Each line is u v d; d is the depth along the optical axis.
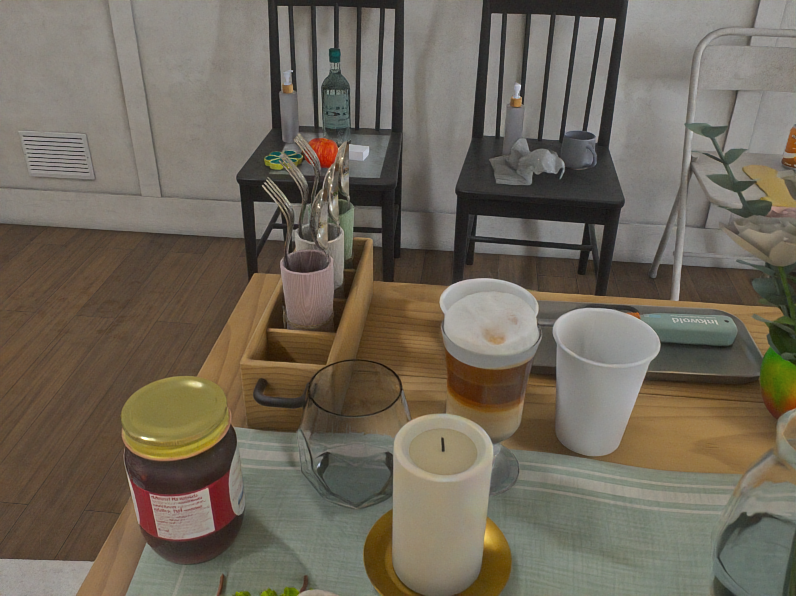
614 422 0.661
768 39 2.181
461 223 2.005
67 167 2.647
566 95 2.207
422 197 2.564
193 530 0.546
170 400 0.544
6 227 2.764
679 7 2.174
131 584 0.562
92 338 2.162
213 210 2.664
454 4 2.238
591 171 2.067
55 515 1.600
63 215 2.743
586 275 2.504
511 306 0.587
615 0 2.082
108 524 1.581
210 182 2.624
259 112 2.475
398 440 0.523
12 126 2.600
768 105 2.285
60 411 1.888
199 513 0.540
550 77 2.315
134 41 2.391
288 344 0.739
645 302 0.915
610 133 2.225
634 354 0.683
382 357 0.813
